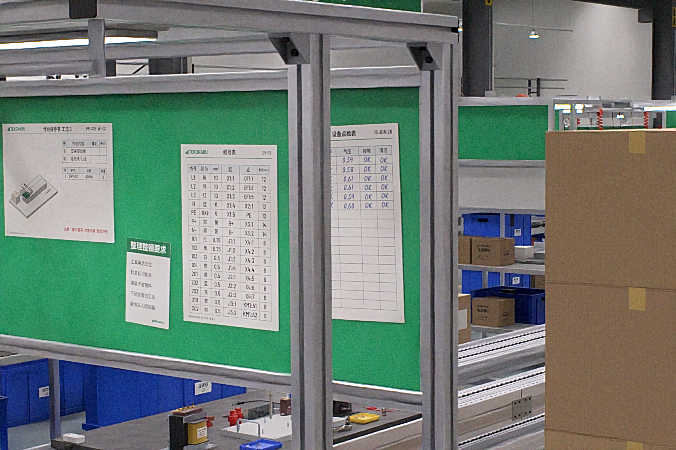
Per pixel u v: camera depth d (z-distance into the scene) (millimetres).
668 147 3635
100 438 4847
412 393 2050
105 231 2446
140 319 2406
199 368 2314
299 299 1776
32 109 2548
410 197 2043
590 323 3807
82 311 2499
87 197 2469
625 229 3726
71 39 1635
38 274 2567
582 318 3821
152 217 2375
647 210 3683
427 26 1957
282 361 2216
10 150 2591
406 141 2041
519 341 7131
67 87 2482
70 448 4766
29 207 2568
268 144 2205
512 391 5728
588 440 3836
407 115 2037
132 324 2422
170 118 2334
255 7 1651
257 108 2214
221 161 2267
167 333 2371
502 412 5667
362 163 2091
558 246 3858
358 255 2107
